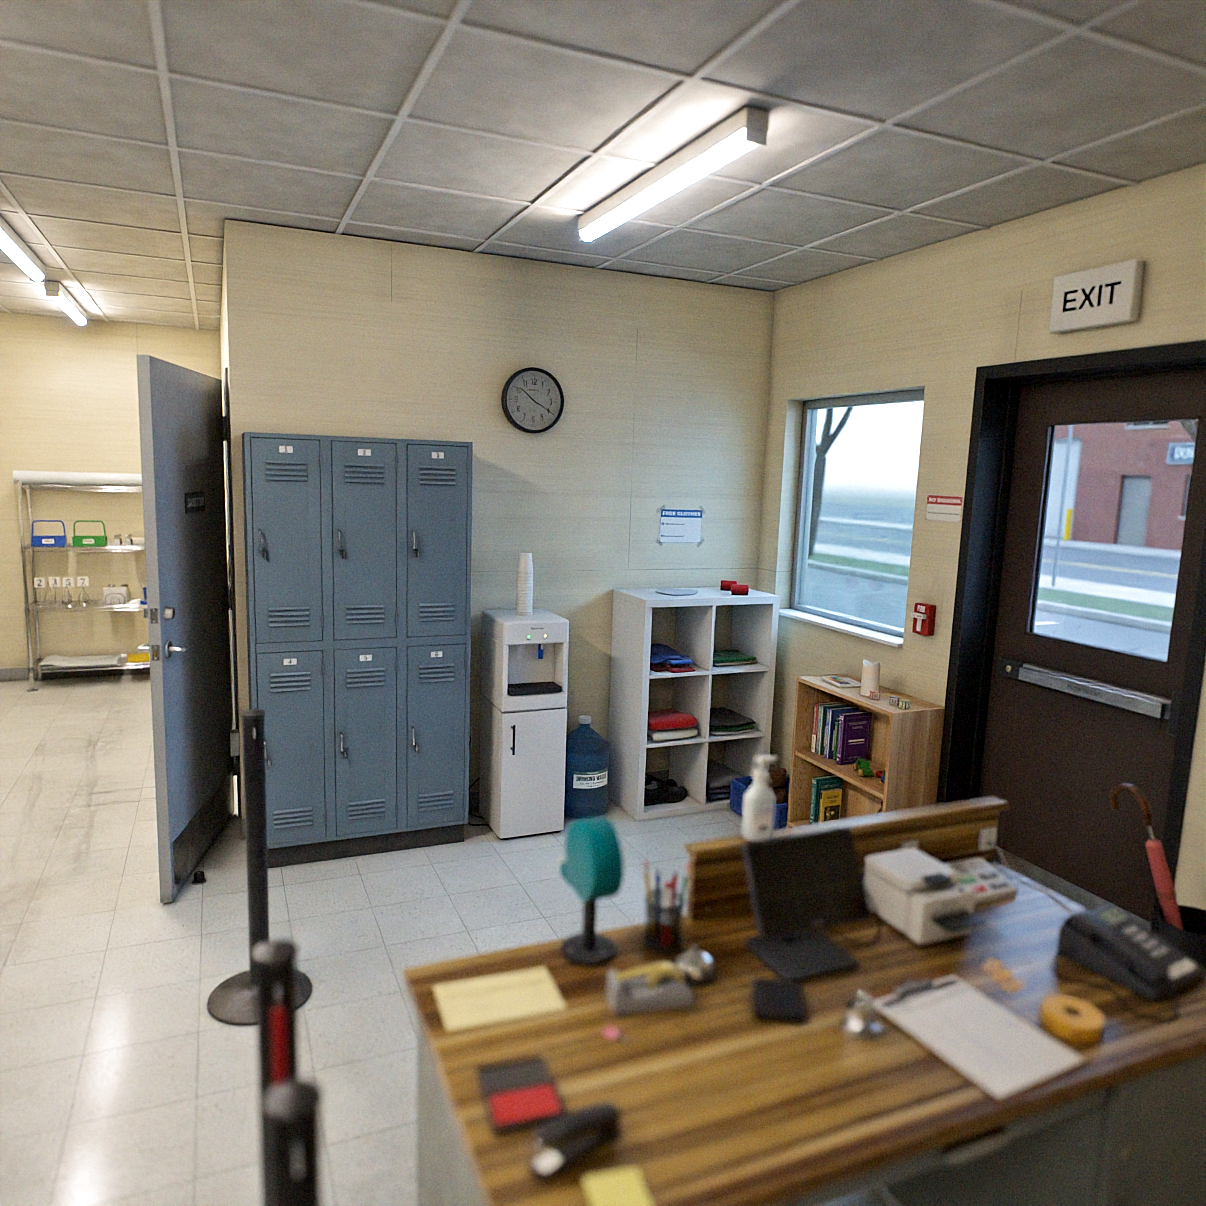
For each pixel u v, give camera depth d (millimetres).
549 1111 1332
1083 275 3018
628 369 4482
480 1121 1326
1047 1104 1431
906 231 3529
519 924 3403
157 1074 2509
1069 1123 1636
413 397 4083
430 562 3845
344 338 3927
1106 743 3224
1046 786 3465
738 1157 1274
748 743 4830
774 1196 1222
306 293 3838
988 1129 1382
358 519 3697
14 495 6574
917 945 1873
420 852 4005
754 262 4127
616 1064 1464
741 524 4884
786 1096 1403
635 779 4443
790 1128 1334
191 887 3606
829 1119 1355
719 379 4695
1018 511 3548
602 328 4395
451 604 3904
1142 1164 1607
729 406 4743
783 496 4752
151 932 3255
